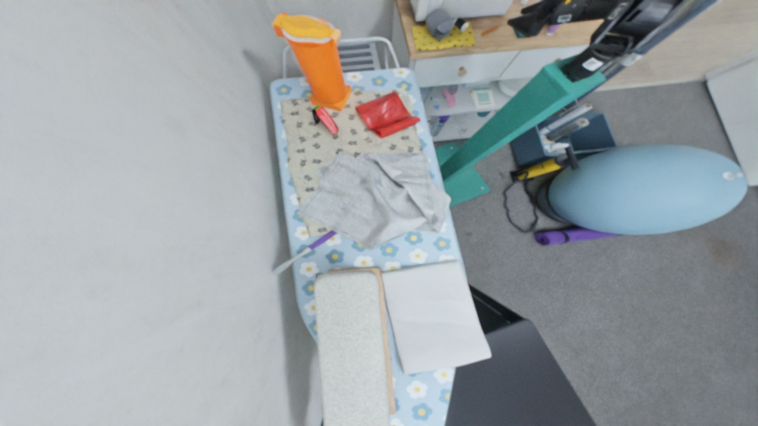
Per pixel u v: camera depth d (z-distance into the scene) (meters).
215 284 0.253
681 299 1.232
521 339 0.609
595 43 0.342
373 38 0.485
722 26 1.550
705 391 1.156
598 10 0.387
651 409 1.137
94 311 0.146
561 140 1.373
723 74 1.408
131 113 0.196
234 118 0.360
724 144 1.397
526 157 1.263
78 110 0.159
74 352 0.134
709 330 1.207
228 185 0.311
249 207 0.353
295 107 0.432
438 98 0.984
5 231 0.117
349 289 0.278
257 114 0.448
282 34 0.290
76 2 0.170
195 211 0.245
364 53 0.479
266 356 0.322
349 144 0.421
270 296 0.364
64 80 0.154
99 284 0.151
